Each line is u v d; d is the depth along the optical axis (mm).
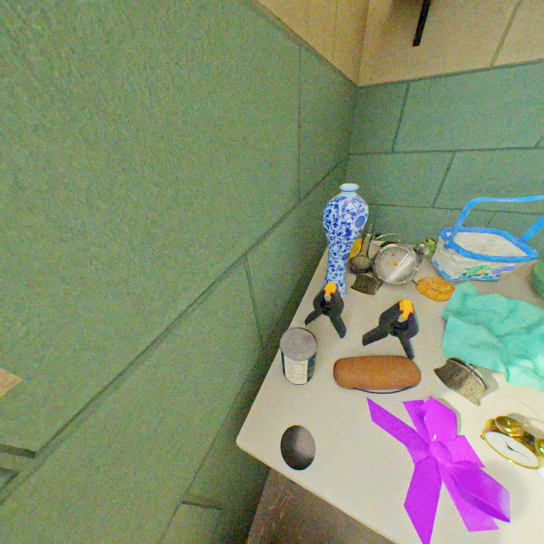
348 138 914
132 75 123
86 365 133
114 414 157
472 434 310
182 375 220
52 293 110
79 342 126
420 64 755
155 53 132
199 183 187
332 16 413
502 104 733
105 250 129
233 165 226
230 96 200
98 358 138
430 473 279
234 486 459
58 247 108
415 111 832
